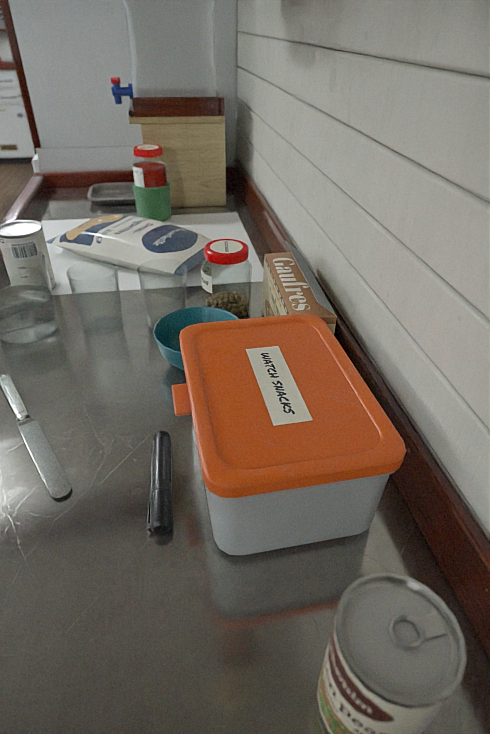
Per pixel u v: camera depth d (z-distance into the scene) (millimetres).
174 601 401
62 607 395
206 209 1212
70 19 1149
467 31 347
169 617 390
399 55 443
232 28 1214
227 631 382
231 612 394
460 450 404
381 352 541
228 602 401
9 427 566
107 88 1245
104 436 556
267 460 381
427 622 285
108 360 678
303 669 360
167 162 1149
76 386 630
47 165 1328
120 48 1199
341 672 278
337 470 372
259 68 1010
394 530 459
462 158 365
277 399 441
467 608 389
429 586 414
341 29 569
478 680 356
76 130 1290
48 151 1308
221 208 1220
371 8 490
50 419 578
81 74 1217
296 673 358
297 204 821
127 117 1292
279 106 880
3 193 4220
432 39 390
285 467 371
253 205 1139
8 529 454
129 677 354
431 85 397
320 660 365
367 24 502
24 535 449
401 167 459
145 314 784
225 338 524
